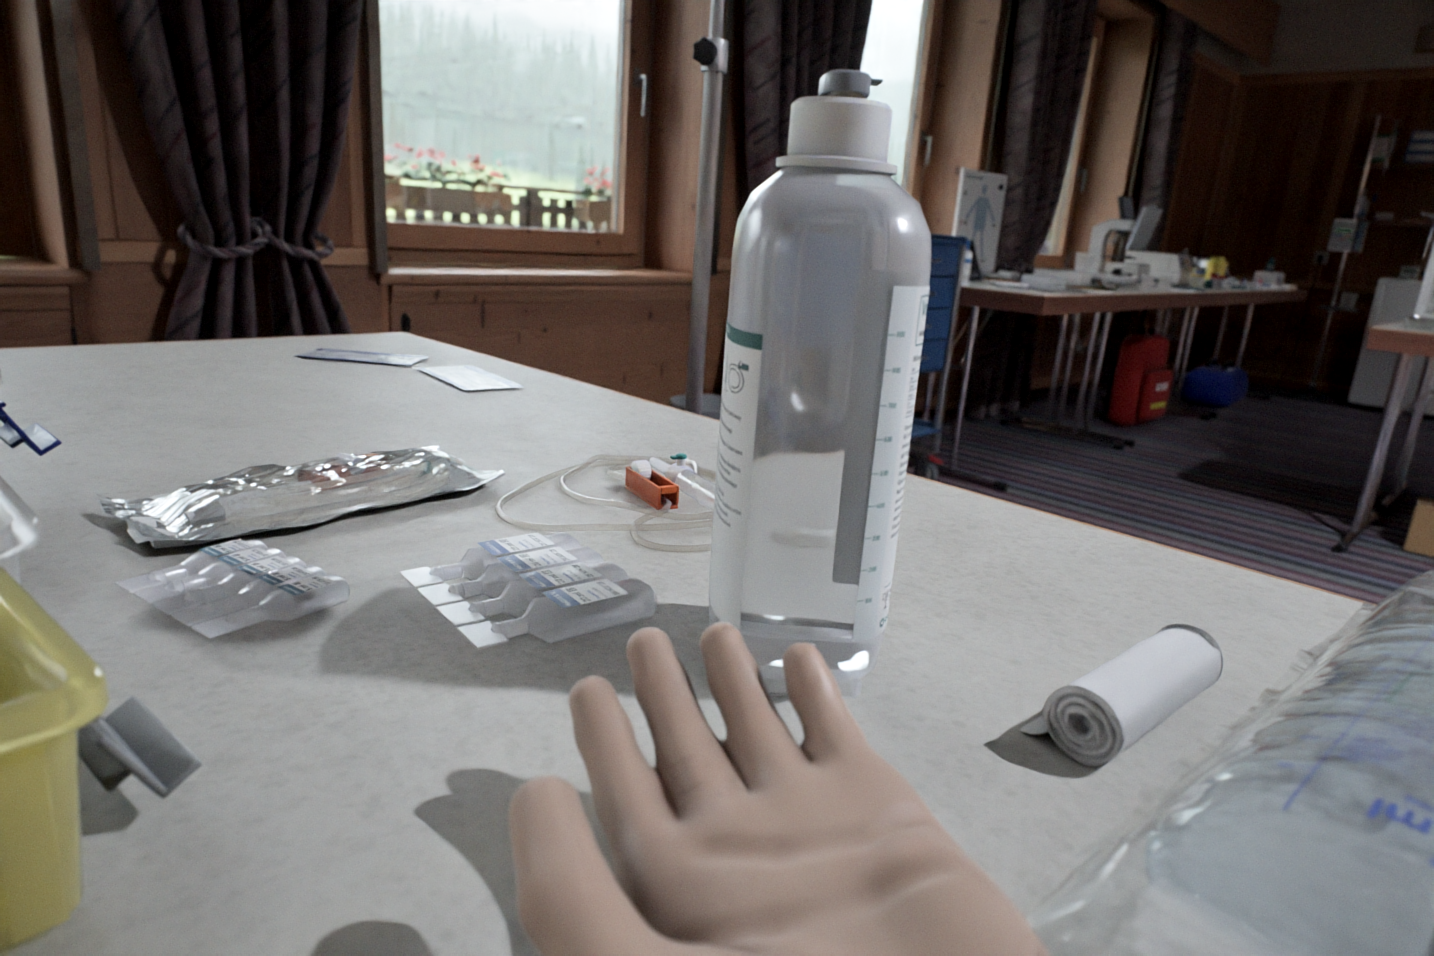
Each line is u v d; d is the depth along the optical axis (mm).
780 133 3126
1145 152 5793
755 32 2987
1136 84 5545
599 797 247
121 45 1871
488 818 279
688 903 210
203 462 608
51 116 1816
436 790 290
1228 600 500
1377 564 2928
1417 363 5756
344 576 446
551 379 986
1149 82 5528
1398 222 6001
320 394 833
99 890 240
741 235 330
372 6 2168
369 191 2308
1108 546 574
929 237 326
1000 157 4513
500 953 229
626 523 551
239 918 234
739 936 200
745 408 332
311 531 500
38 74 1820
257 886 245
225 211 1948
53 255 1967
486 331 2648
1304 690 402
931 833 217
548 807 212
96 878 244
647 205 3335
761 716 261
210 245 1963
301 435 691
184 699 330
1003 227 4518
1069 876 273
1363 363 5951
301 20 1985
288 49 2014
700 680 371
